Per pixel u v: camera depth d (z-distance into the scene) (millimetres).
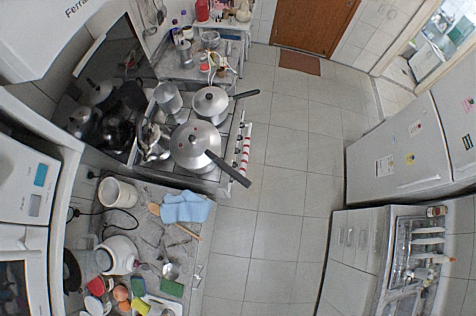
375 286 737
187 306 606
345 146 1907
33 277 101
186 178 856
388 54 1888
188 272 665
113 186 684
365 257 932
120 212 717
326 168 1804
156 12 821
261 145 1832
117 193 725
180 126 732
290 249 1520
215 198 1629
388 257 724
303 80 2170
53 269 148
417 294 626
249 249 1500
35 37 66
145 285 617
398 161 992
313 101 2070
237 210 1609
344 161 1846
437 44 1935
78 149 227
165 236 708
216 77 1000
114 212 713
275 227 1581
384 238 801
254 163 1767
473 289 286
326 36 2003
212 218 1299
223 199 1632
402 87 2421
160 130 766
